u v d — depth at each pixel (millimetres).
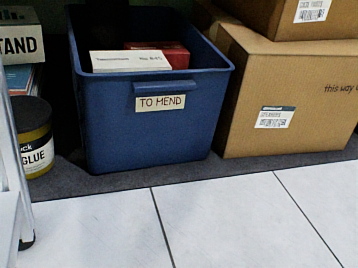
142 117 639
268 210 681
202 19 881
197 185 715
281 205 697
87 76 545
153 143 690
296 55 667
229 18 810
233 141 763
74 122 838
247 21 774
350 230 664
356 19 761
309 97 741
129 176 705
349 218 691
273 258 588
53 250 549
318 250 615
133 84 577
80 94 598
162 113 650
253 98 703
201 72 615
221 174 748
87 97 576
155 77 594
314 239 634
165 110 647
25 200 488
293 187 748
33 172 655
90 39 808
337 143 860
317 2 685
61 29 1021
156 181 702
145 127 657
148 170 727
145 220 622
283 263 582
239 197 701
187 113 671
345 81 740
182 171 738
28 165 639
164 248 578
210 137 737
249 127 749
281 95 717
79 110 650
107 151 662
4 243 394
